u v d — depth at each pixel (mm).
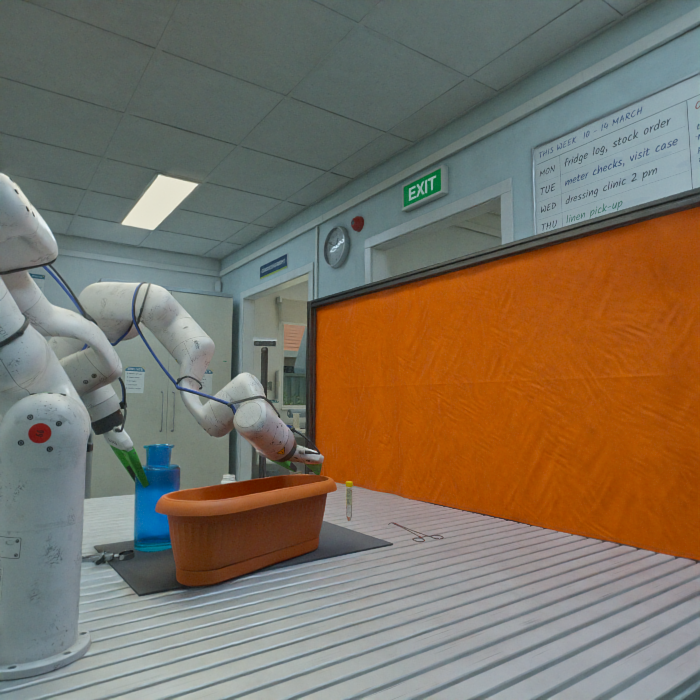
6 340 627
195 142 3012
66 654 633
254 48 2213
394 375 1818
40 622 615
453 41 2167
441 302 1653
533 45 2191
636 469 1146
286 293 5870
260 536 953
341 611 784
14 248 781
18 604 609
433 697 555
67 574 642
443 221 2811
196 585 872
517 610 789
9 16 2032
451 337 1613
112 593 856
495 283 1487
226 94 2544
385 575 948
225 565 897
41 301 859
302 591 870
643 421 1137
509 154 2451
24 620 609
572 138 2180
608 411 1208
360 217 3394
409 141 2983
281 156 3182
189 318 1150
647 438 1128
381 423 1861
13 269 799
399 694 561
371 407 1904
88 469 4224
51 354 748
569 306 1302
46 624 619
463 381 1567
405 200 2993
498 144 2509
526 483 1364
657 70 1916
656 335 1130
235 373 4986
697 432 1063
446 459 1597
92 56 2265
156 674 601
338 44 2177
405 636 702
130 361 4332
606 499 1199
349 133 2909
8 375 632
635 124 1966
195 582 872
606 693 567
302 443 5835
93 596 842
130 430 4290
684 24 1823
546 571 973
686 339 1088
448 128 2796
